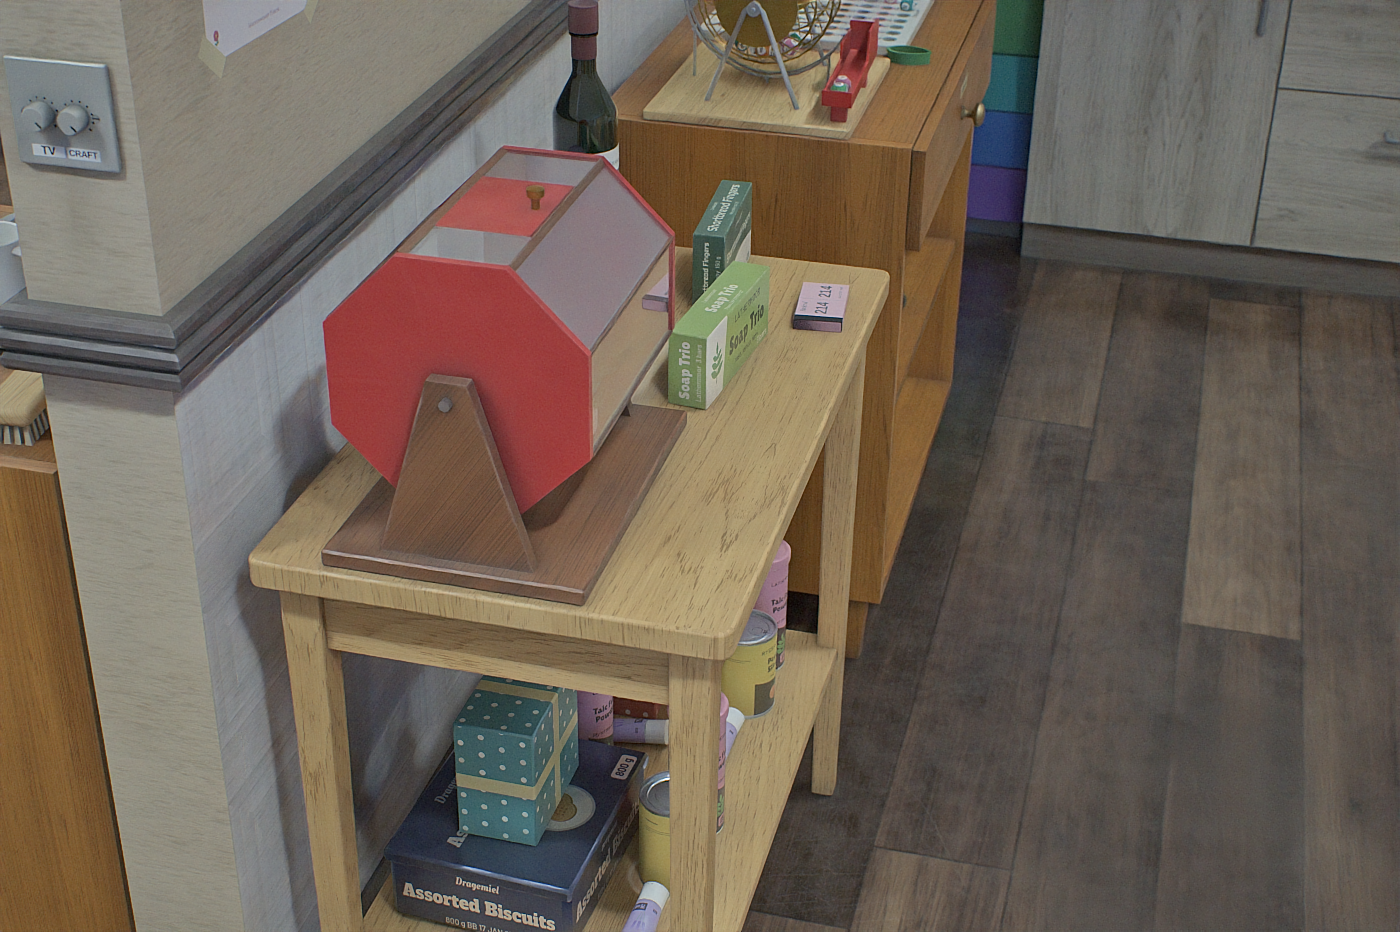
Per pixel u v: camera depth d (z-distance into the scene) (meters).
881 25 2.873
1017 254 4.200
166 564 1.721
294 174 1.798
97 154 1.529
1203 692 2.838
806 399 2.012
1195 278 4.101
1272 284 4.079
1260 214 3.955
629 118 2.557
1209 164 3.933
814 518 2.769
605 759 2.155
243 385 1.755
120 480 1.689
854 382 2.312
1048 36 3.893
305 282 1.853
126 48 1.486
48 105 1.517
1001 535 3.207
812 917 2.424
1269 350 3.810
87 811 1.941
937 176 2.620
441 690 2.391
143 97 1.520
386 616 1.763
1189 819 2.593
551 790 2.051
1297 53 3.786
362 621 1.773
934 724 2.765
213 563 1.746
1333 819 2.596
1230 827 2.580
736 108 2.553
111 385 1.642
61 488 1.710
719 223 2.172
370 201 1.926
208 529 1.727
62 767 1.920
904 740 2.733
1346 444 3.486
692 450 1.916
